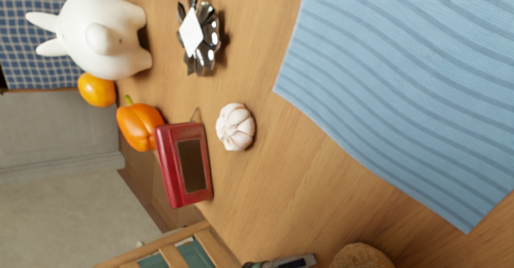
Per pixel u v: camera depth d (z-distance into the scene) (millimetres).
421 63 234
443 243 278
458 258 274
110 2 430
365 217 327
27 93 1991
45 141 2301
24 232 2184
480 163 232
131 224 2542
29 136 2204
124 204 2629
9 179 2259
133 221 2565
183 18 367
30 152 2295
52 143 2346
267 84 351
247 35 343
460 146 238
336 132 310
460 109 228
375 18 245
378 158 289
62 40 478
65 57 1404
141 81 552
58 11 1262
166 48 460
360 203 325
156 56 487
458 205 255
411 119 255
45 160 2413
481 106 219
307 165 356
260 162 411
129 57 465
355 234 345
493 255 252
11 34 1224
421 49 231
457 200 254
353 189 324
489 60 206
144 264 1847
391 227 310
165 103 523
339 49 275
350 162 314
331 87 295
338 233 363
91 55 442
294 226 413
